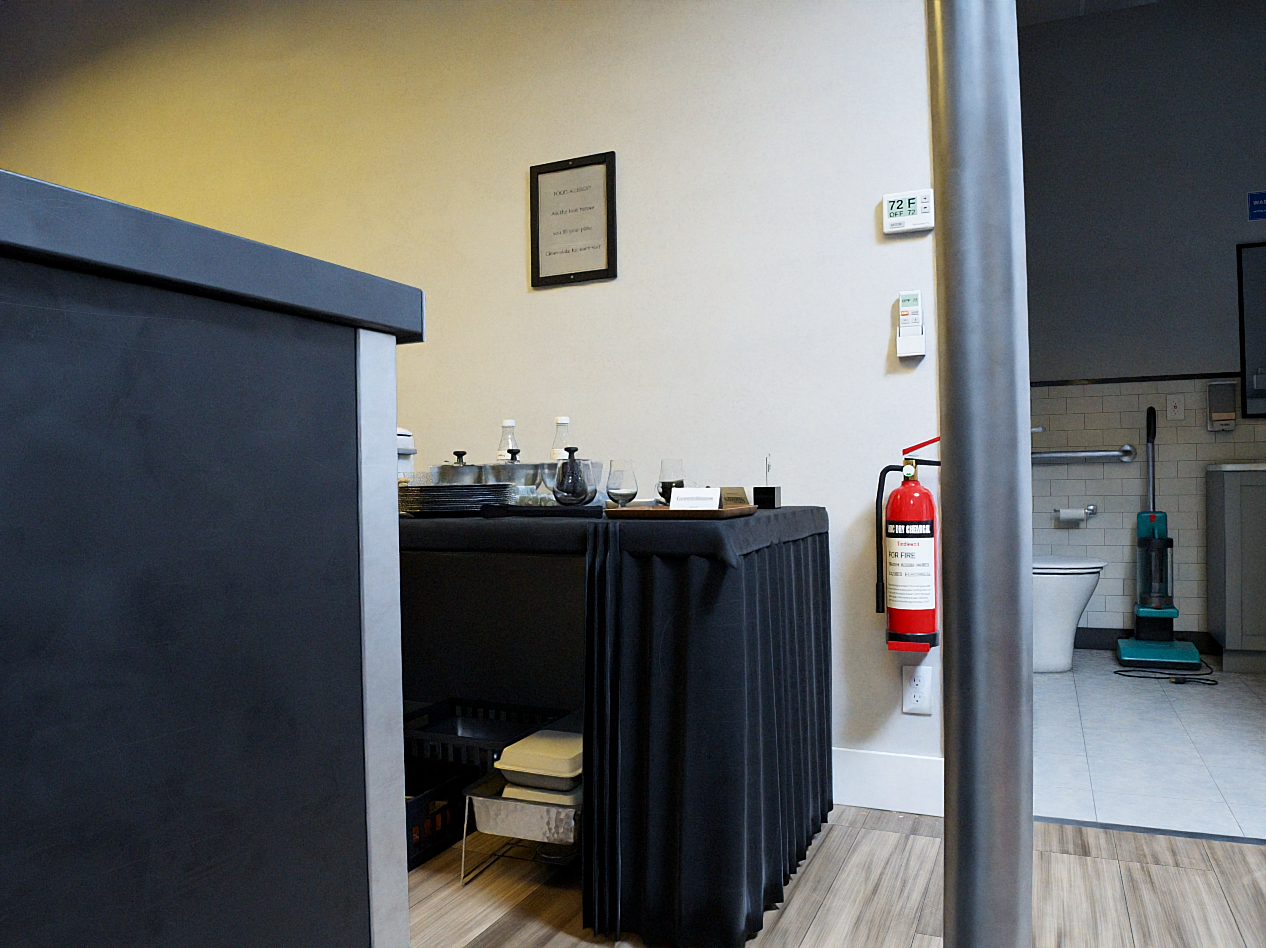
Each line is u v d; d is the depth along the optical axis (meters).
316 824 0.412
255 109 3.022
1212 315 3.809
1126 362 3.956
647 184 2.406
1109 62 3.966
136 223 0.321
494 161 2.611
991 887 0.360
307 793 0.407
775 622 1.706
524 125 2.567
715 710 1.481
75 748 0.307
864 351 2.168
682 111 2.362
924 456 2.111
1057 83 4.060
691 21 2.349
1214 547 3.652
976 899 0.362
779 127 2.252
